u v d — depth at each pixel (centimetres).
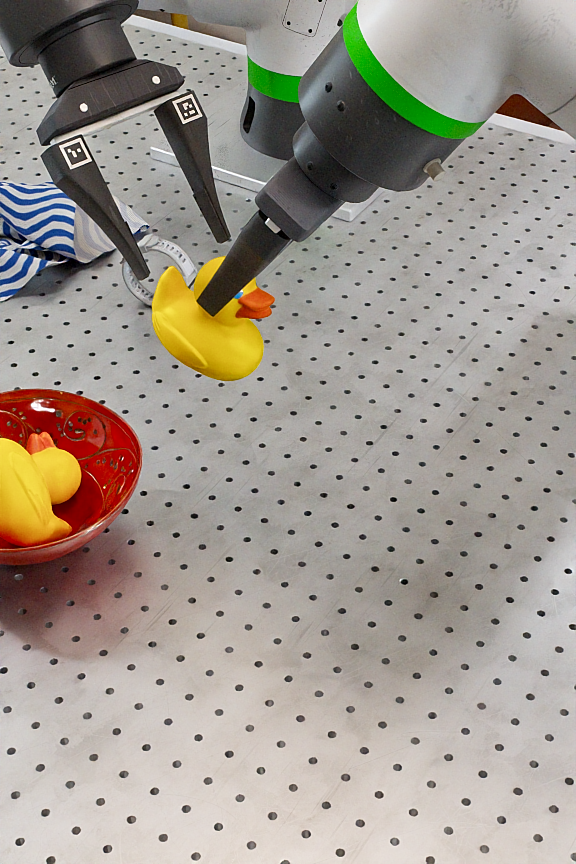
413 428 116.8
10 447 103.4
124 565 104.9
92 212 94.2
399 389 120.8
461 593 102.3
